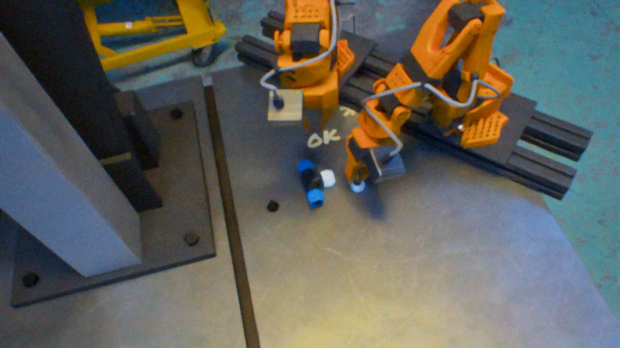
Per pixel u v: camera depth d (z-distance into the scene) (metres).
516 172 0.767
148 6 2.089
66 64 0.539
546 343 0.636
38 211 0.564
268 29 0.997
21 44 0.506
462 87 0.652
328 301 0.687
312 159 0.828
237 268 0.759
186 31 1.979
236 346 0.661
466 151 0.796
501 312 0.663
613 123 1.578
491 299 0.674
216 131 0.919
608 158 1.505
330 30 0.752
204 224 0.753
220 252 0.742
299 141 0.851
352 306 0.681
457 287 0.686
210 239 0.737
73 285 0.710
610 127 1.570
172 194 0.788
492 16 0.564
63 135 0.553
